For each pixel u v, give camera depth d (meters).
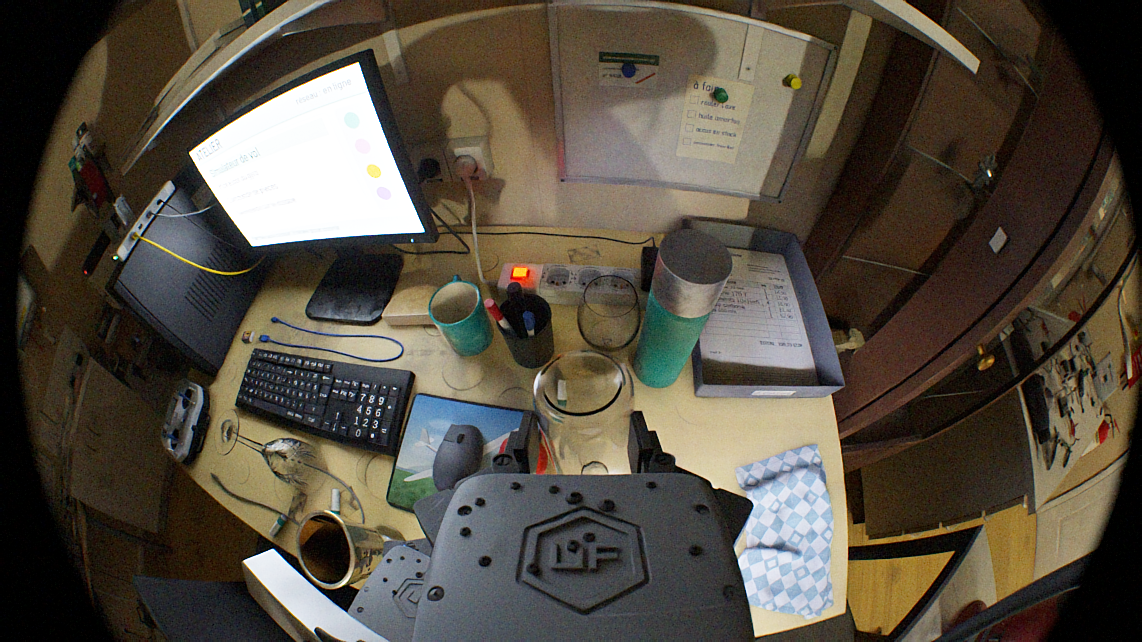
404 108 0.474
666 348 0.392
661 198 0.614
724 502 0.130
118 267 0.222
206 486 0.360
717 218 0.635
